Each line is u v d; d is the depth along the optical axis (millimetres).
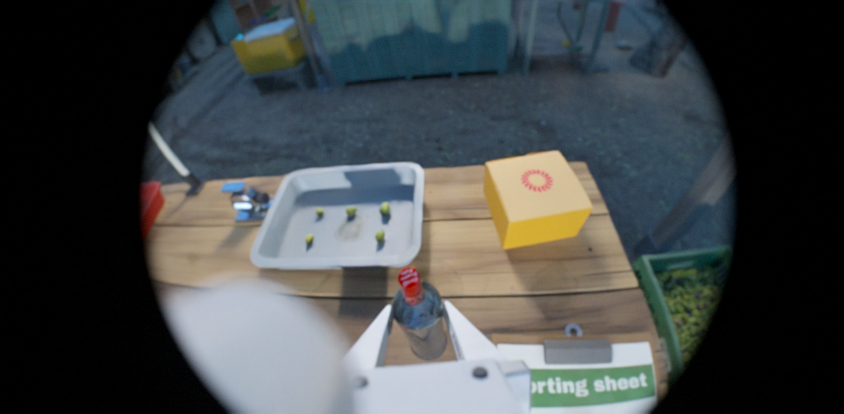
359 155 1952
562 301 363
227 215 517
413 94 2470
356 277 412
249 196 475
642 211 1443
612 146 1815
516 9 2253
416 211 424
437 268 412
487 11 2122
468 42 2337
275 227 445
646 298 681
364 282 406
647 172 1632
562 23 2333
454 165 1805
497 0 2049
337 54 2417
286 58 2474
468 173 540
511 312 360
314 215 494
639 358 298
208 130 2461
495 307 367
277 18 4104
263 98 2760
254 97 2810
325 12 2114
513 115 2131
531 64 2729
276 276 421
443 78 2639
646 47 2486
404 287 165
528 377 108
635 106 2130
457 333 158
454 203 492
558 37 3242
